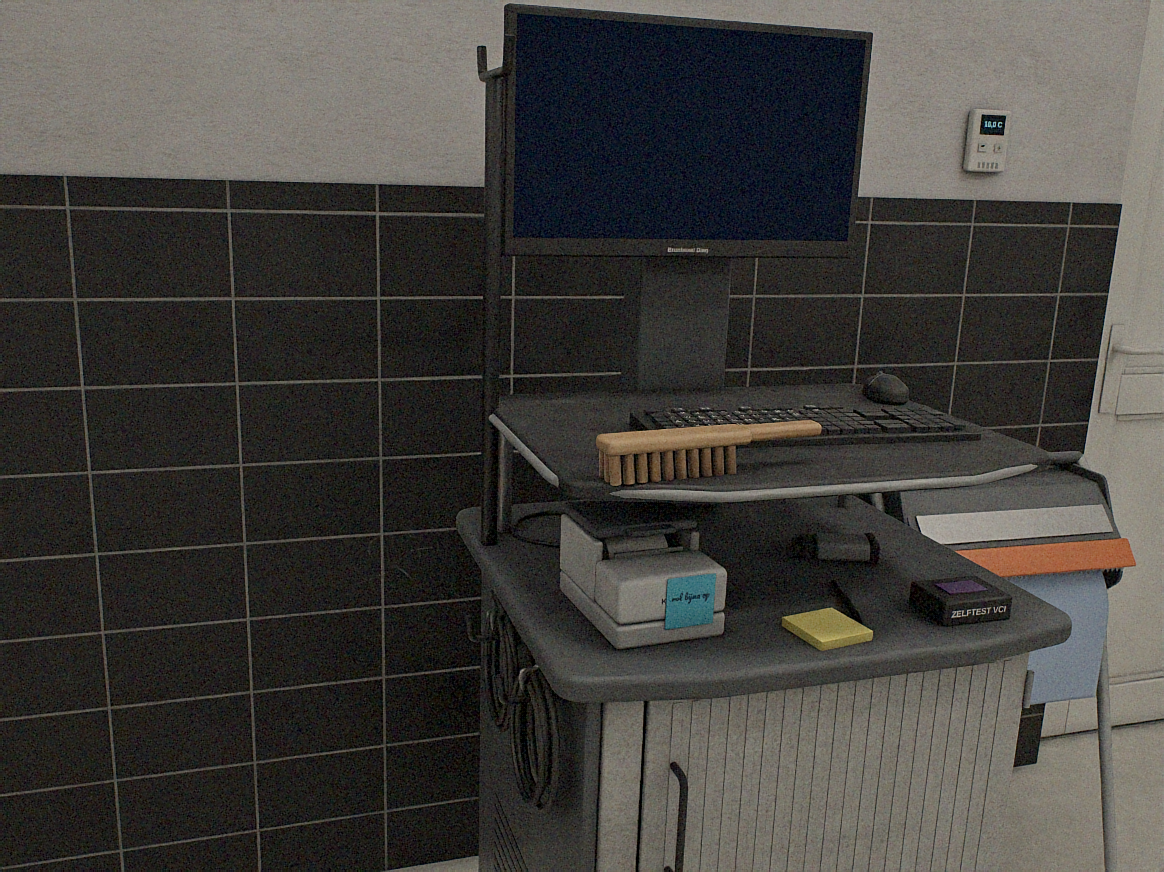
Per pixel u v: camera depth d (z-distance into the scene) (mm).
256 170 1820
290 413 1929
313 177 1850
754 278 2142
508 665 1411
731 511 1724
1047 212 2314
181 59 1744
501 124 1394
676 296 1628
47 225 1737
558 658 1191
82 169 1740
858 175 1575
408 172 1896
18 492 1823
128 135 1748
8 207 1714
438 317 1968
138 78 1732
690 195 1503
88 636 1917
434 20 1847
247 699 2036
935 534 1804
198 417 1882
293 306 1885
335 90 1827
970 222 2262
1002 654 1287
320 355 1920
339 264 1891
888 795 1357
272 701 2052
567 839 1304
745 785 1282
